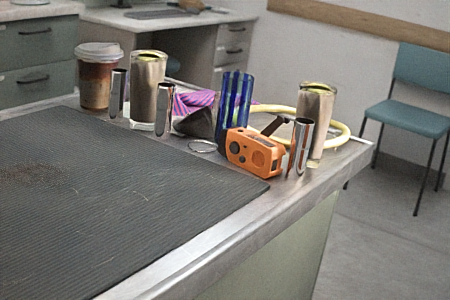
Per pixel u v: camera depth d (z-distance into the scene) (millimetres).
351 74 3388
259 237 778
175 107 1187
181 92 1335
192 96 1283
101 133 1011
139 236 700
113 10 3122
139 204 779
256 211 819
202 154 996
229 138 971
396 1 3112
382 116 2818
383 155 3388
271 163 915
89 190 797
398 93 3246
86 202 762
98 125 1047
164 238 704
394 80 3139
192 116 1044
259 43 3694
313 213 1063
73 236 676
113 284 602
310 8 3409
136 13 2957
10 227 670
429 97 3143
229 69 3582
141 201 789
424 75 3001
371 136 3411
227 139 975
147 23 2827
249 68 3784
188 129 1056
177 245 697
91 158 902
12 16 2023
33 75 2238
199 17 3225
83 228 697
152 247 680
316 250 1163
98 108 1129
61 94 2411
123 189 816
